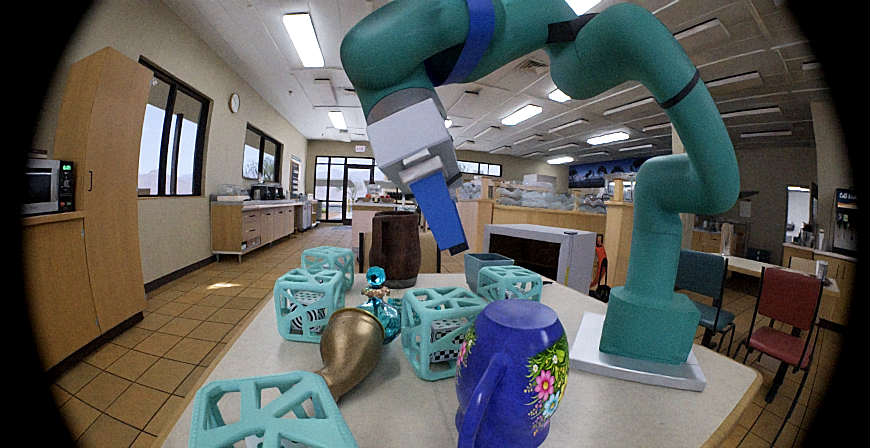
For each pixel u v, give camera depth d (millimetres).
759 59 1348
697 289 1105
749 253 3784
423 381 306
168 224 2265
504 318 207
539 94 4411
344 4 2182
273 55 3047
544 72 3550
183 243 2585
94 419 412
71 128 635
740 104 2432
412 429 225
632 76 212
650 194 316
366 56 197
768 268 673
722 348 1437
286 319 355
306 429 114
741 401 176
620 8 175
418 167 202
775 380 767
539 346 183
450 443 209
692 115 184
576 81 280
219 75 2856
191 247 2770
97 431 375
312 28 2505
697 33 1524
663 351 287
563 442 201
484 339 199
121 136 1030
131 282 1240
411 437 214
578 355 335
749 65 1552
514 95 4625
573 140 7183
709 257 1025
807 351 464
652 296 316
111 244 1040
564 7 248
